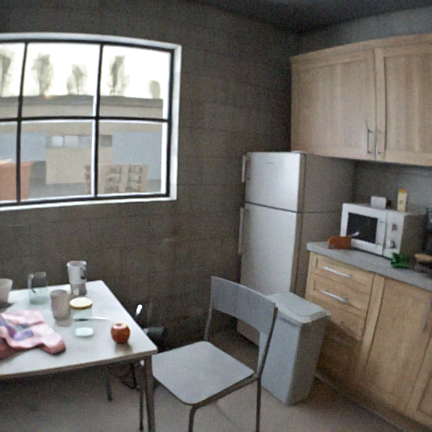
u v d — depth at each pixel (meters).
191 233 2.535
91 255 2.200
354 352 1.833
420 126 1.559
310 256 2.117
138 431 1.664
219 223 2.635
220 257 2.707
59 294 1.373
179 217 2.459
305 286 2.304
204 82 2.315
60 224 2.055
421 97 1.511
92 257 2.206
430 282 1.358
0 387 1.849
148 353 1.132
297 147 2.441
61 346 1.061
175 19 2.086
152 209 2.345
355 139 1.985
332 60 2.009
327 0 1.852
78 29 1.796
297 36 2.625
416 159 1.616
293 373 1.847
